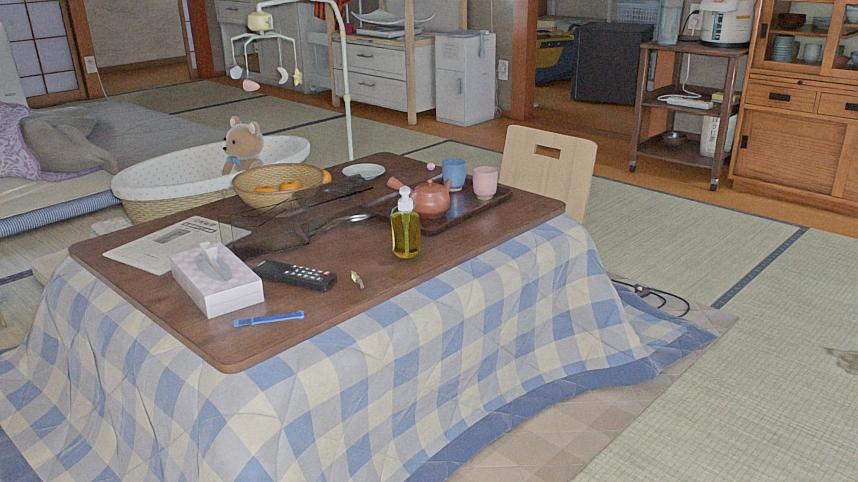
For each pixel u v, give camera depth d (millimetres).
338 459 1320
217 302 1318
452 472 1492
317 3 4729
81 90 5122
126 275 1494
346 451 1337
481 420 1629
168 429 1245
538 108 4628
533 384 1748
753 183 3032
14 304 2255
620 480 1487
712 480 1482
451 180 1904
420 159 3629
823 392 1755
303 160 2799
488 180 1826
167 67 6365
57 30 4919
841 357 1896
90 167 3086
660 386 1777
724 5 2857
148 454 1310
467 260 1583
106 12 5980
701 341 1938
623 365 1755
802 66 2769
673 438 1607
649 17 5195
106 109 4068
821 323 2061
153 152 3254
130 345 1359
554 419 1665
